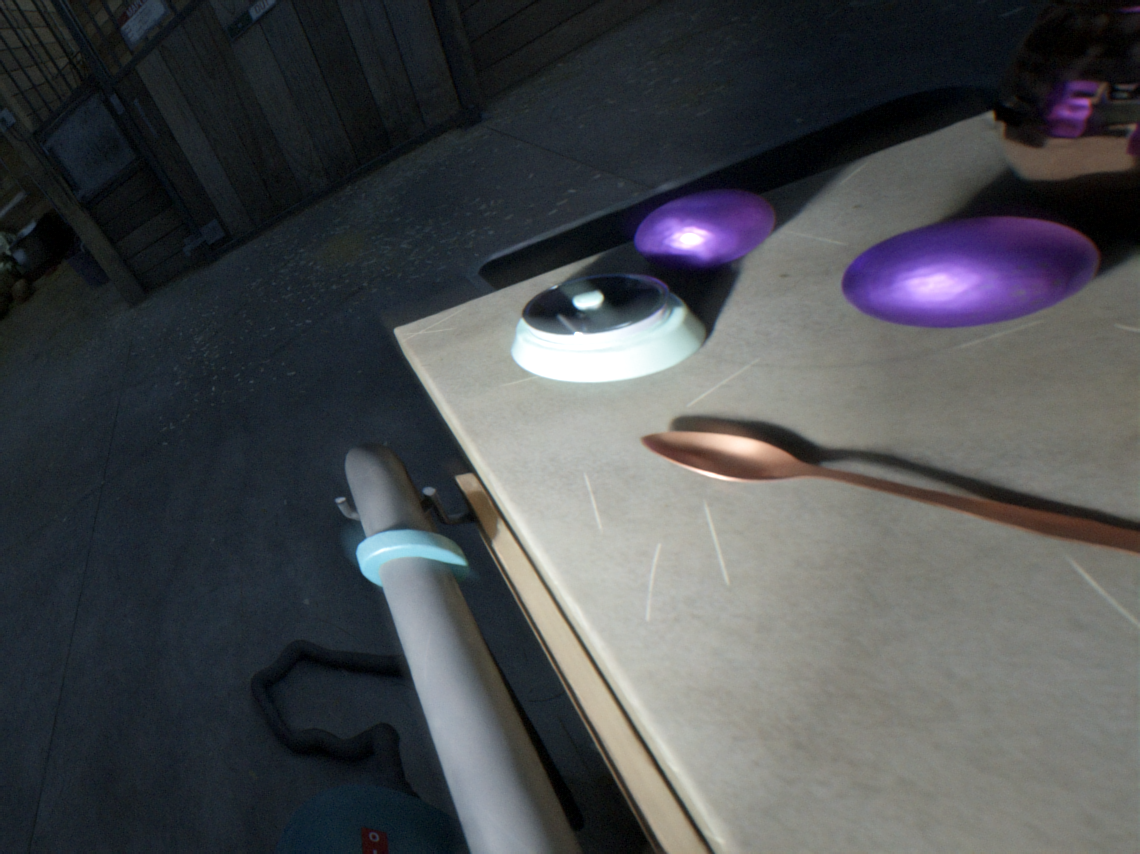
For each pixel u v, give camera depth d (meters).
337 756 0.806
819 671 0.143
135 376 2.381
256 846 0.808
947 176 0.205
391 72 1.945
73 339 3.489
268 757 0.886
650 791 0.165
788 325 0.205
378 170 2.221
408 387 1.260
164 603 1.288
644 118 1.376
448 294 1.397
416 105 1.990
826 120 0.304
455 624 0.215
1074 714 0.116
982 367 0.163
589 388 0.239
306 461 1.310
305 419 1.422
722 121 1.200
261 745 0.907
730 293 0.228
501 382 0.272
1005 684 0.124
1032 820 0.111
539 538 0.210
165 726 1.053
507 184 1.564
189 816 0.903
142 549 1.489
